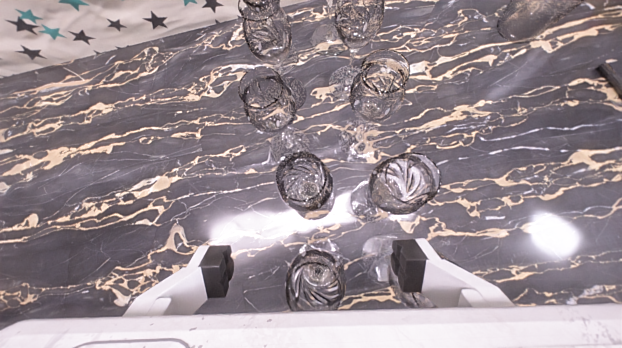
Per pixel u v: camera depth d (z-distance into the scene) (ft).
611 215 0.810
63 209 1.023
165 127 1.054
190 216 0.960
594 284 0.775
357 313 0.247
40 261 0.986
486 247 0.829
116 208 0.999
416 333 0.223
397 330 0.226
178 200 0.979
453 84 0.959
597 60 0.920
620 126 0.864
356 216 0.894
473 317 0.236
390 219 0.879
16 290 0.971
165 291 0.314
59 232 1.004
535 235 0.821
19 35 1.019
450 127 0.925
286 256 0.890
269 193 0.946
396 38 1.026
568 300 0.773
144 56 1.143
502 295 0.286
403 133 0.939
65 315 0.930
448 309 0.247
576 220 0.817
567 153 0.863
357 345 0.215
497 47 0.972
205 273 0.363
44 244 1.000
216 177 0.982
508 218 0.840
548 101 0.907
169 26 1.107
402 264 0.369
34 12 0.943
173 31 1.136
